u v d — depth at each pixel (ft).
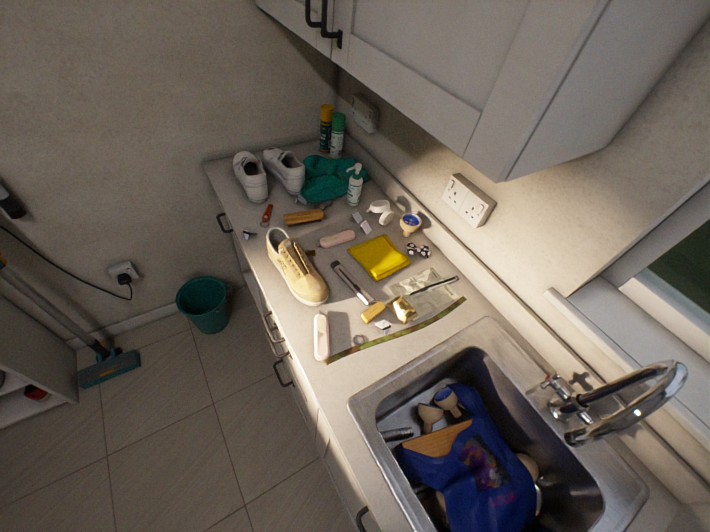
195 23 2.963
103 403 4.635
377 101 3.595
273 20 3.283
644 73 1.396
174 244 4.667
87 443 4.288
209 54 3.204
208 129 3.740
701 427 1.849
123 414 4.575
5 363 3.439
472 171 2.778
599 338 2.199
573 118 1.344
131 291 4.673
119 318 5.132
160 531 3.794
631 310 2.400
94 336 5.069
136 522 3.820
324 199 3.701
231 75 3.453
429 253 3.318
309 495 4.212
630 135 1.740
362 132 4.074
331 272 3.053
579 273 2.254
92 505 3.870
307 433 4.703
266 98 3.839
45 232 3.584
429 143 3.114
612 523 1.960
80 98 2.907
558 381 2.574
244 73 3.507
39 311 4.261
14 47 2.453
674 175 1.634
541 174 2.256
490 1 1.187
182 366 5.128
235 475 4.266
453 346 2.670
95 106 3.011
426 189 3.381
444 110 1.530
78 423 4.428
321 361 2.463
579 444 1.575
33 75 2.627
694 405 1.938
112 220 3.909
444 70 1.477
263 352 5.443
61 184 3.328
